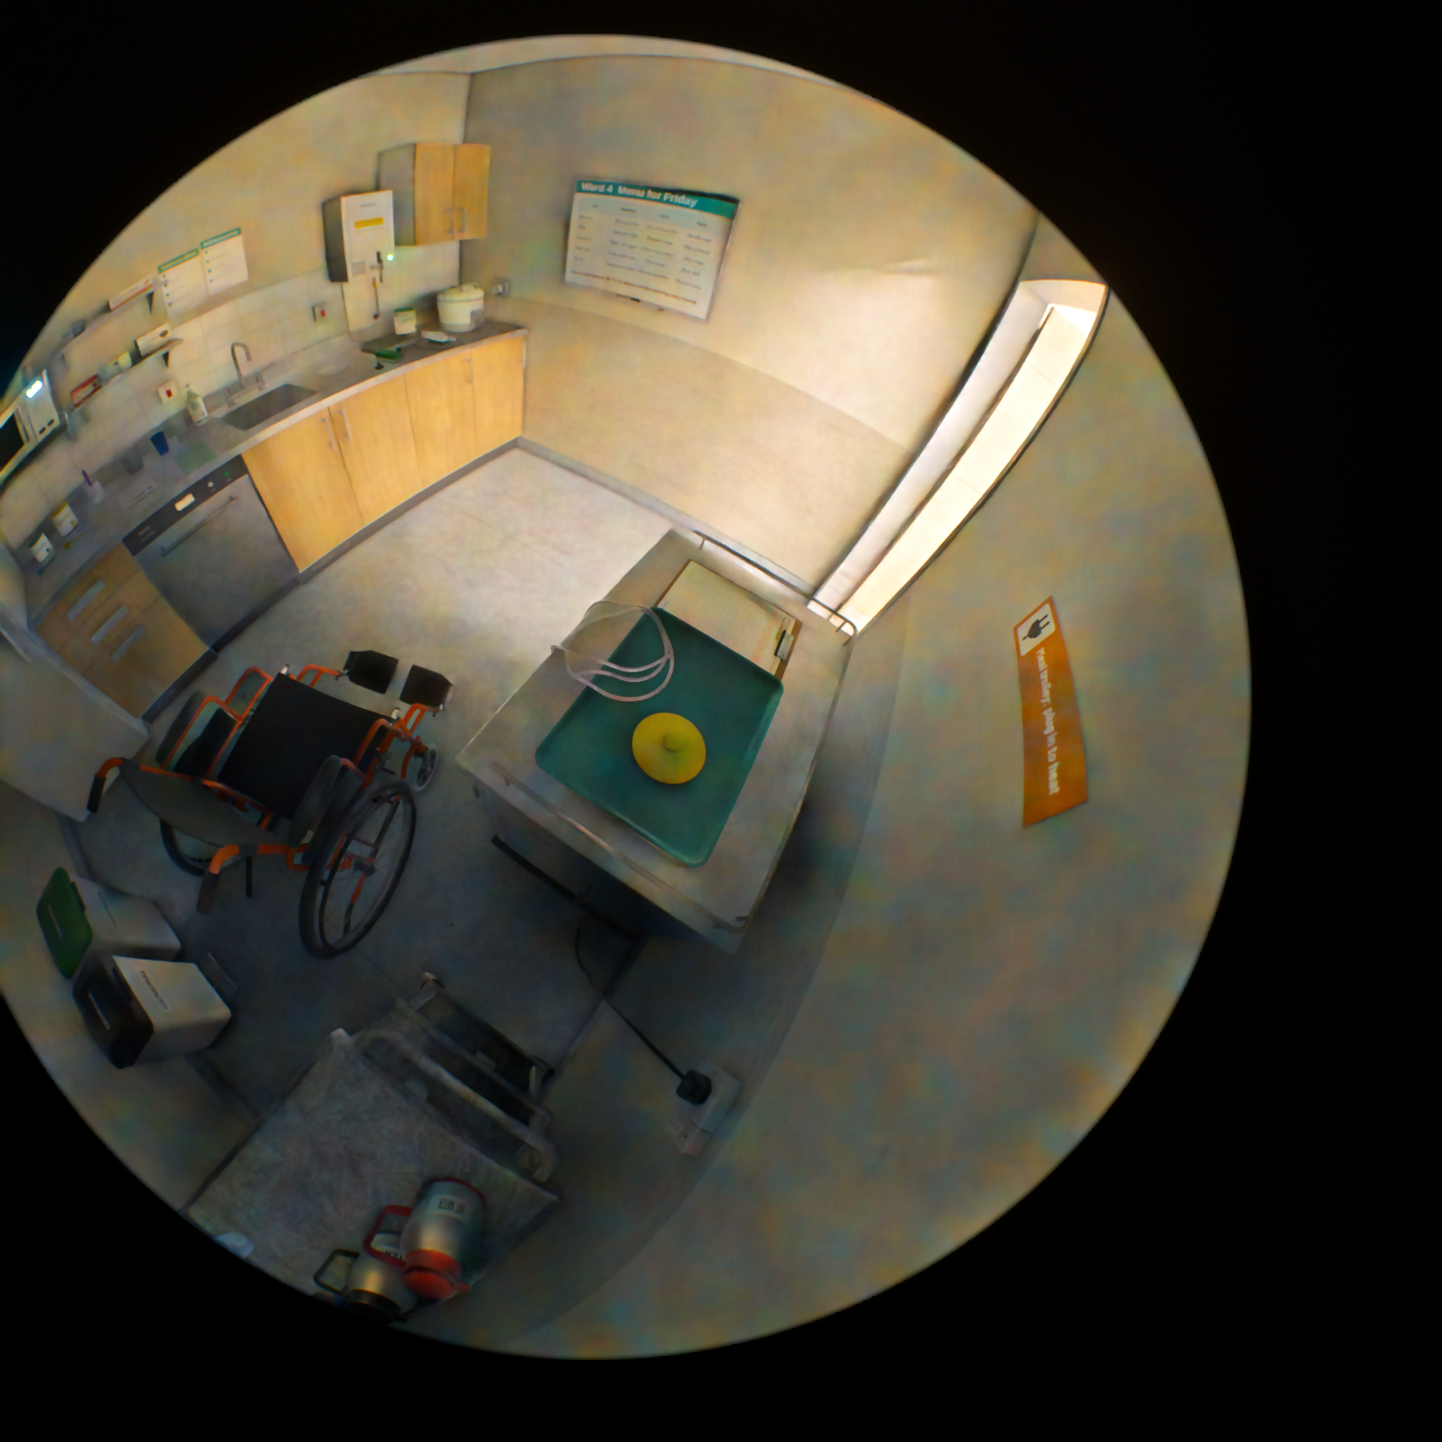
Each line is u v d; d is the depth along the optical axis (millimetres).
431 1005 1104
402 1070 747
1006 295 750
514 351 2168
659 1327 117
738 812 702
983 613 558
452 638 1967
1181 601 155
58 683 908
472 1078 765
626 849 649
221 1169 295
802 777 751
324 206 1022
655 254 1449
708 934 596
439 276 1876
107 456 1017
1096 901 174
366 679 1614
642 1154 468
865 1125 236
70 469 864
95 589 953
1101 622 281
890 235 877
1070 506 380
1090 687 276
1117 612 256
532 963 1341
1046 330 665
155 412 1120
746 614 935
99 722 1150
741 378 1750
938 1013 266
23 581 802
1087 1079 81
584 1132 671
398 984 1237
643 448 2362
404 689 1610
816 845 724
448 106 857
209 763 1013
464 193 1315
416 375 1756
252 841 795
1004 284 718
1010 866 292
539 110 915
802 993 478
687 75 541
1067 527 382
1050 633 371
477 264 1871
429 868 1454
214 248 791
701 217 1210
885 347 1267
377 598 2032
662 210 1252
